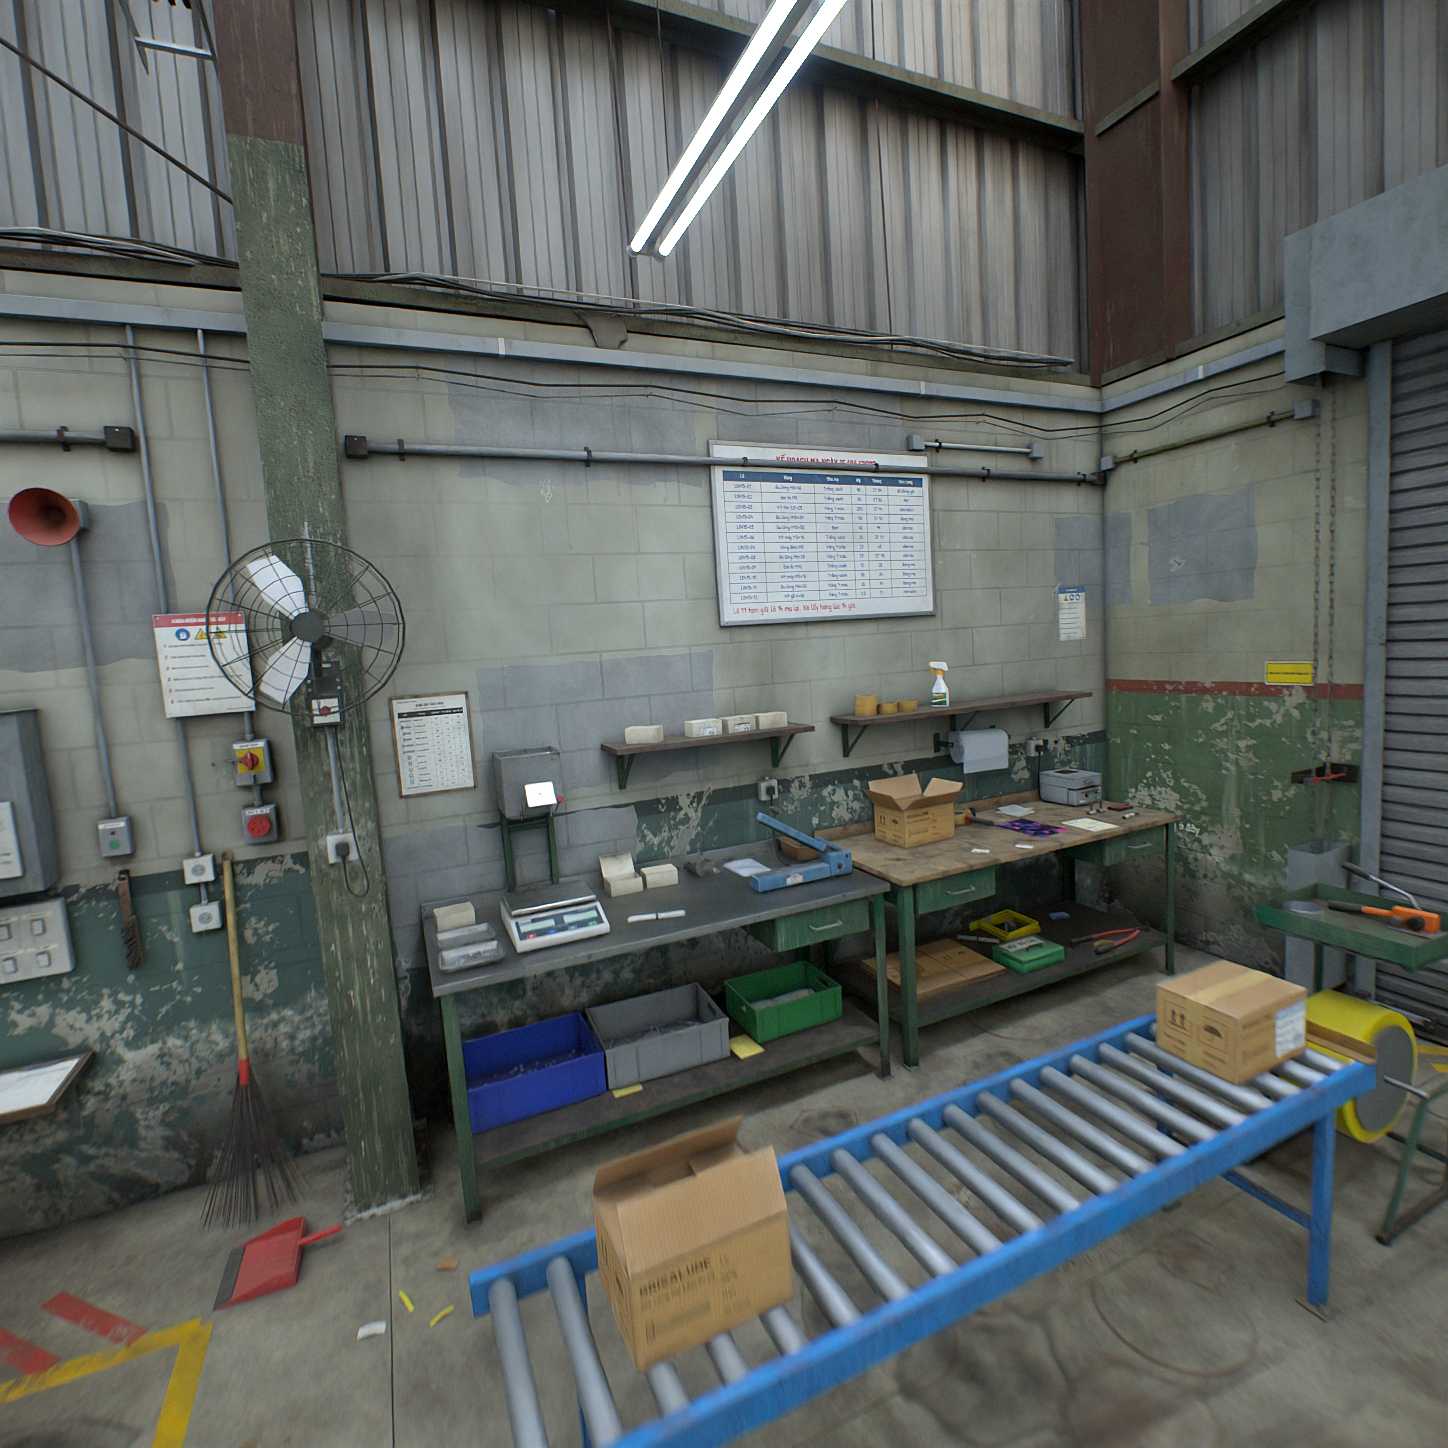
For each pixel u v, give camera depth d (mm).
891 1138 1801
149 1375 1907
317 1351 1957
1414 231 2537
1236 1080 1852
